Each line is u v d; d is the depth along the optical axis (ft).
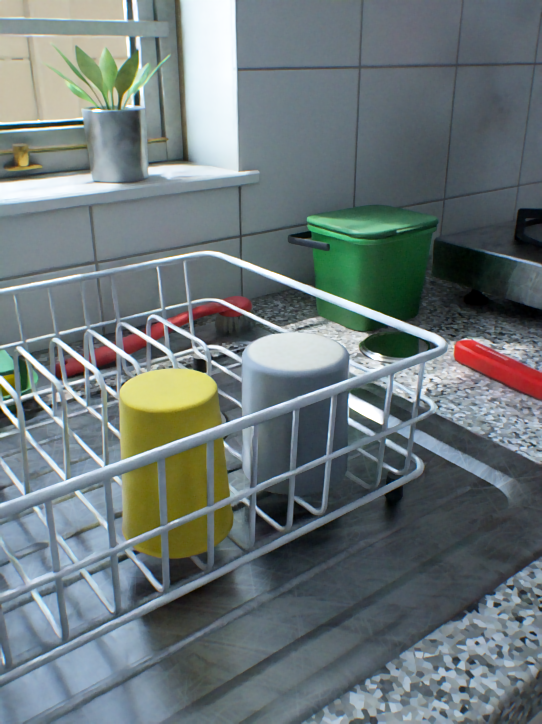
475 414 2.119
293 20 2.777
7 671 1.257
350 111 3.106
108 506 1.142
